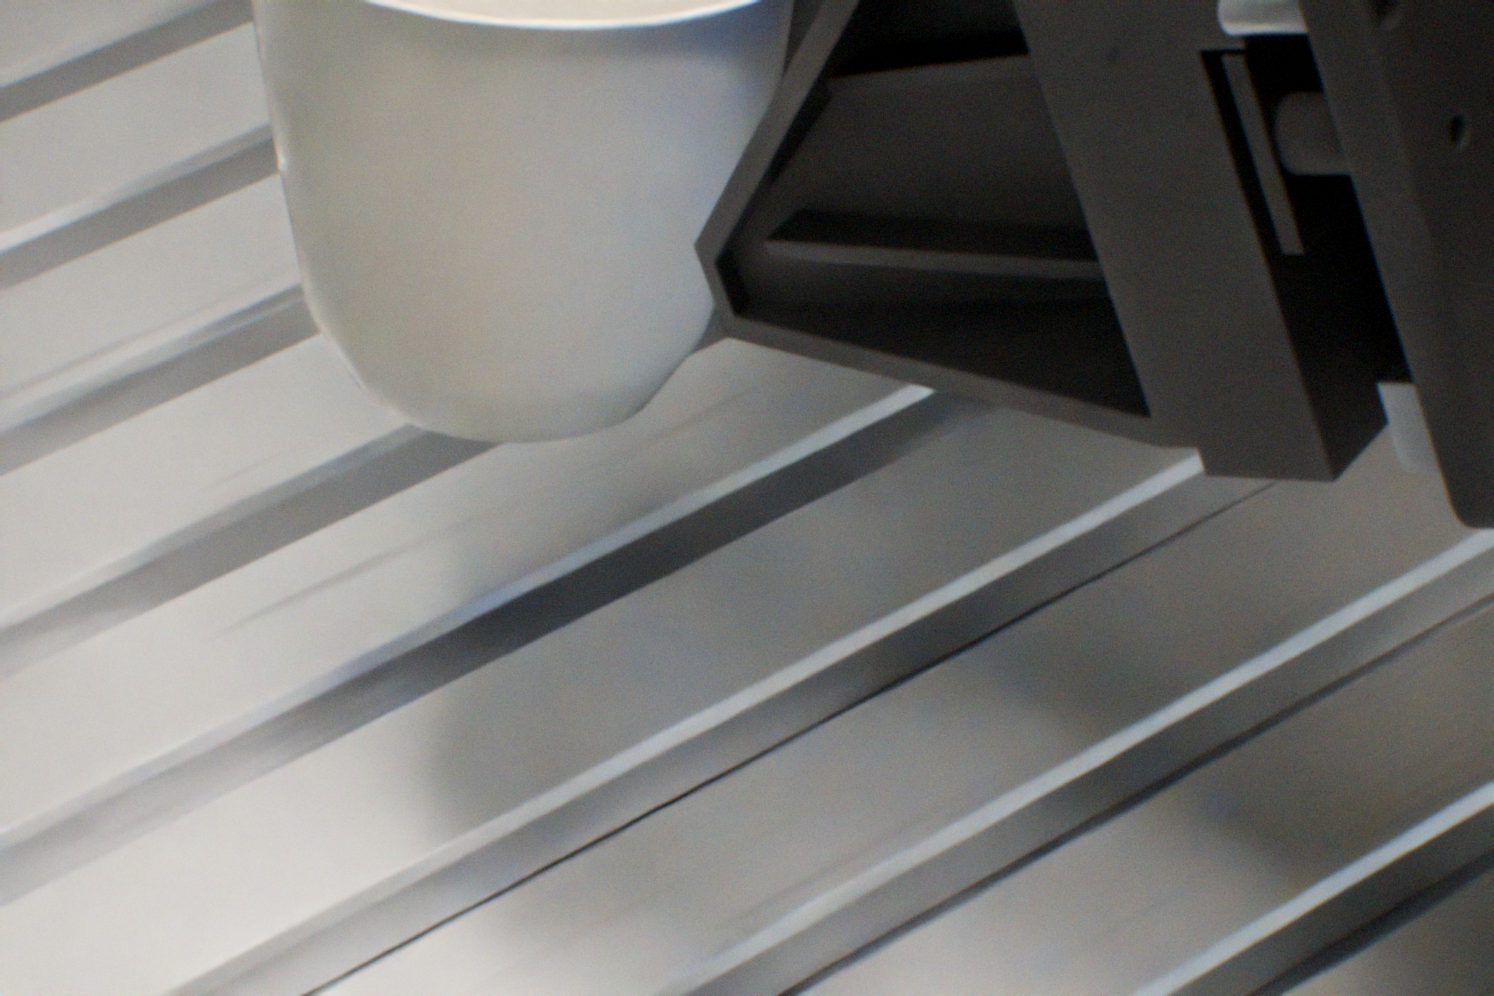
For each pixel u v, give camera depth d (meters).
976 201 0.434
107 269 0.615
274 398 0.595
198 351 0.606
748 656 0.558
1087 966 0.519
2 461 0.594
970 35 0.422
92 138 0.638
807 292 0.456
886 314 0.447
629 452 0.588
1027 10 0.385
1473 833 0.544
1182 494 0.589
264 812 0.536
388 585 0.567
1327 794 0.541
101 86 0.647
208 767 0.548
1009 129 0.426
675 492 0.582
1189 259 0.390
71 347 0.602
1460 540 0.577
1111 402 0.410
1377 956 0.521
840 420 0.593
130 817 0.544
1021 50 0.413
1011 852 0.545
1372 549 0.575
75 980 0.515
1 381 0.597
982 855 0.542
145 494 0.580
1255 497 0.583
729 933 0.523
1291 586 0.570
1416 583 0.572
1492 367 0.374
